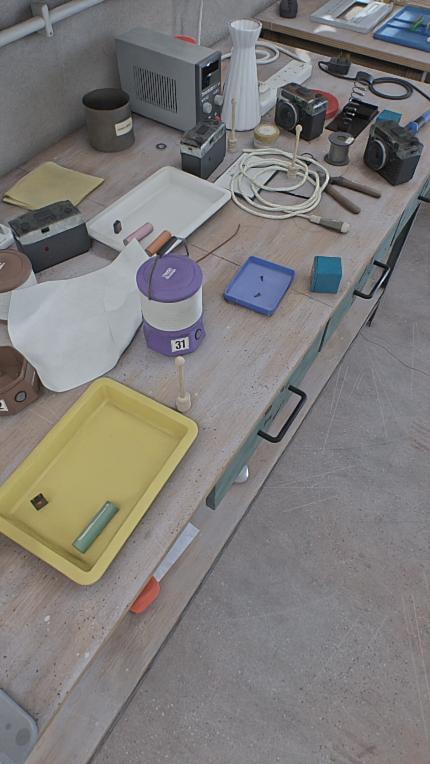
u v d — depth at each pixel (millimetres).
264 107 1165
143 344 761
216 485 714
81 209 957
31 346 754
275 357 751
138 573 563
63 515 598
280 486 1534
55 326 779
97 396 679
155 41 1050
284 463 1580
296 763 1136
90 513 600
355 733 1171
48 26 918
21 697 492
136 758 1136
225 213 957
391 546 1431
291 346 764
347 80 1300
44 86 1009
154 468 636
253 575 1378
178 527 595
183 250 891
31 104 1003
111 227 920
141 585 556
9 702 478
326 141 1119
